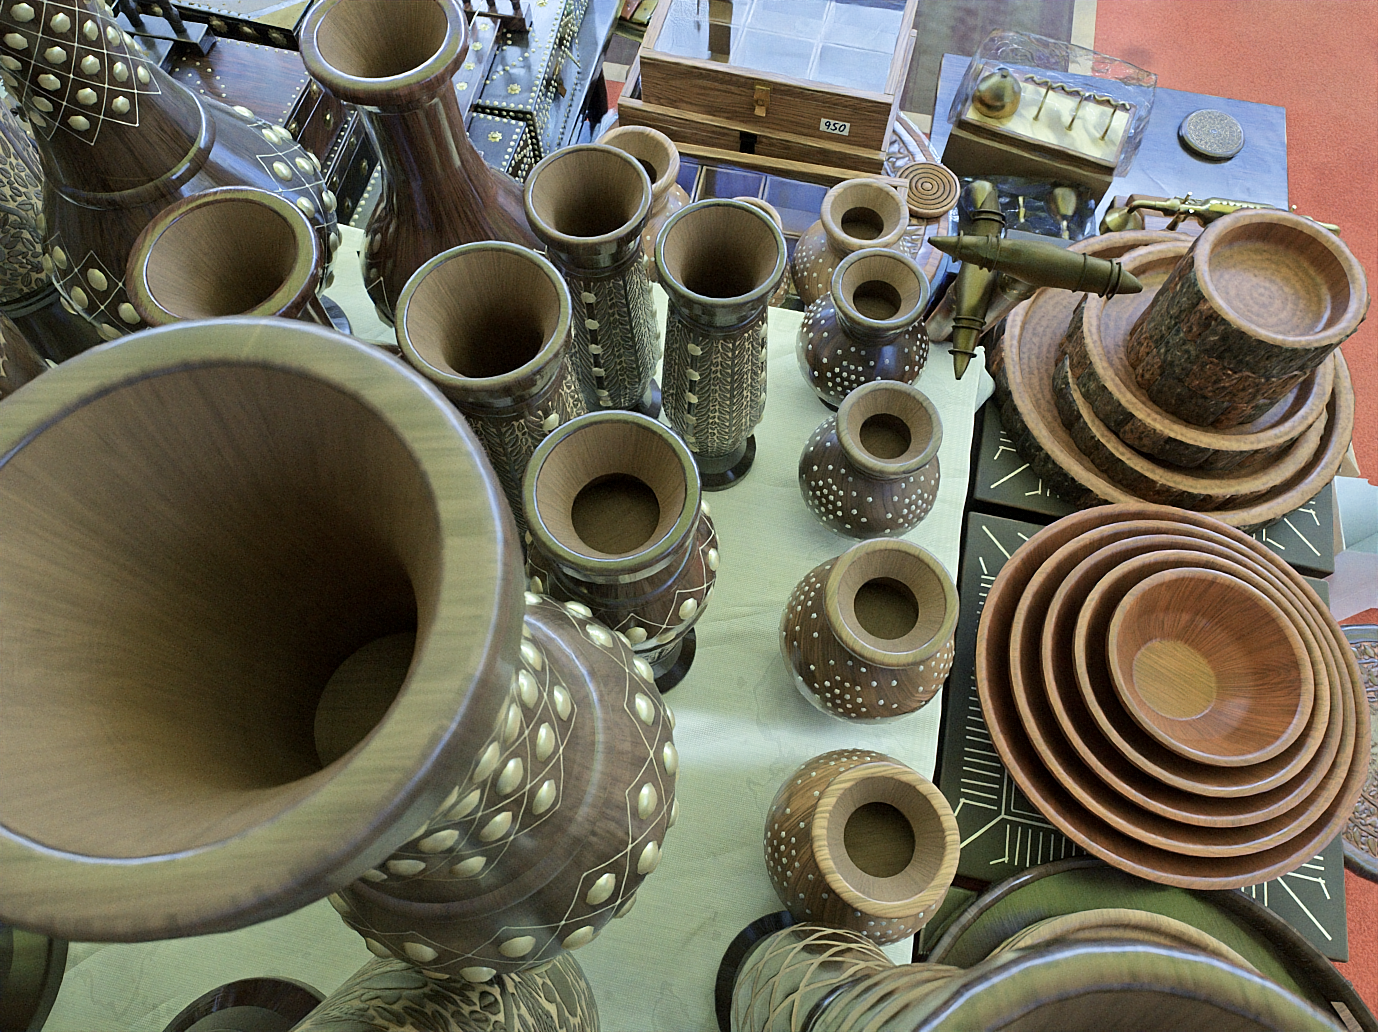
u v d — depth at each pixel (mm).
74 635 190
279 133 693
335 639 287
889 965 425
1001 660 826
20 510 180
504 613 165
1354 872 1040
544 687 313
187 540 210
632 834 383
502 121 1014
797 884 586
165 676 215
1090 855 766
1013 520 936
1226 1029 162
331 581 257
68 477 185
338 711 294
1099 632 822
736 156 1086
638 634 511
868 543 606
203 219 503
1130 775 776
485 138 1005
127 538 199
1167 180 1296
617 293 627
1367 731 771
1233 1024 161
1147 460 907
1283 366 799
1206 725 793
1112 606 820
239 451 200
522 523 655
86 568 193
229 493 207
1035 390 975
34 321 818
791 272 956
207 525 210
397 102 539
